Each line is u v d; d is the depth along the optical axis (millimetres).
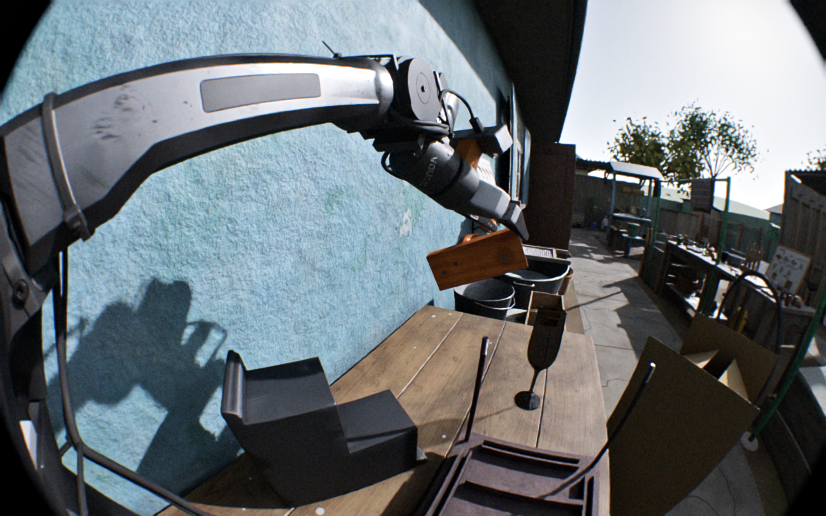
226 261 313
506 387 520
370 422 309
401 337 725
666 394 503
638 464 521
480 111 1372
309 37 344
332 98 115
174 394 230
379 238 664
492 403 476
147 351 201
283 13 279
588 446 333
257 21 247
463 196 278
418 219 847
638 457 532
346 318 584
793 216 699
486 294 1106
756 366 363
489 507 232
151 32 122
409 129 210
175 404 229
